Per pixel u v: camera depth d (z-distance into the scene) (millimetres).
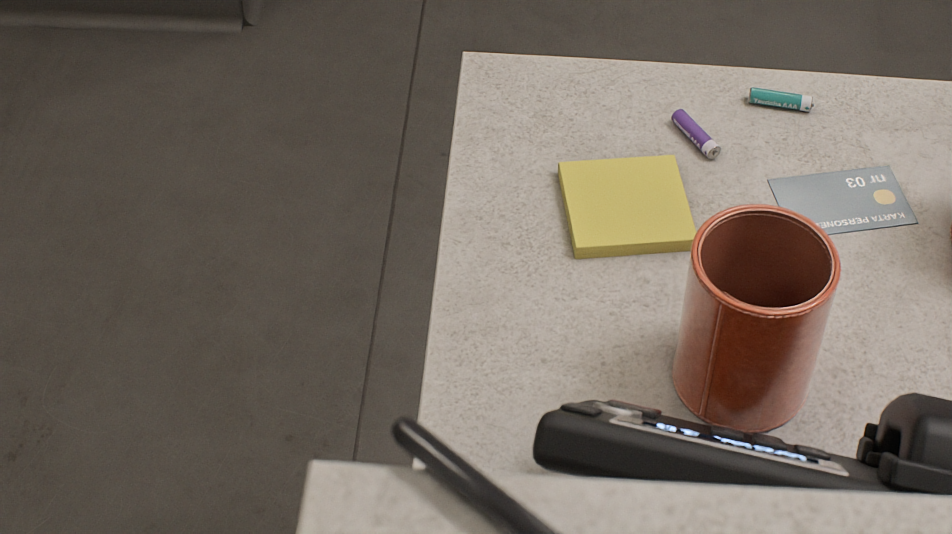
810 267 802
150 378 1781
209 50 2204
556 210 936
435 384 841
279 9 2273
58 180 2012
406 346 1820
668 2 2296
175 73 2168
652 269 903
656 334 868
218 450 1710
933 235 925
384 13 2268
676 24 2259
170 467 1693
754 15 2278
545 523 402
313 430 1732
